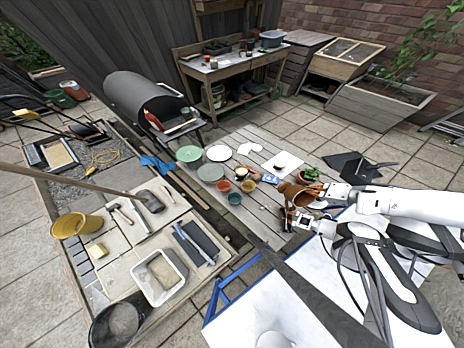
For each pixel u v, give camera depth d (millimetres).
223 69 1353
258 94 2085
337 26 1841
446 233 271
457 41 1324
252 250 1212
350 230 361
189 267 1059
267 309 597
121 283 1014
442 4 1309
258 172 837
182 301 953
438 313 770
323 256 697
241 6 1385
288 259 693
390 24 1569
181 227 1126
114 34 1086
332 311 188
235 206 728
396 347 196
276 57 1629
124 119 1638
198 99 2024
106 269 1061
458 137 1848
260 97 2467
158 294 888
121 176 1536
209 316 632
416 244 290
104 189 771
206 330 567
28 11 825
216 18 1388
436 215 245
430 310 209
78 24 957
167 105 913
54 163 1659
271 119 2145
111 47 1129
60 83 2278
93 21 983
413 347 190
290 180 804
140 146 1894
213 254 1054
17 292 1086
